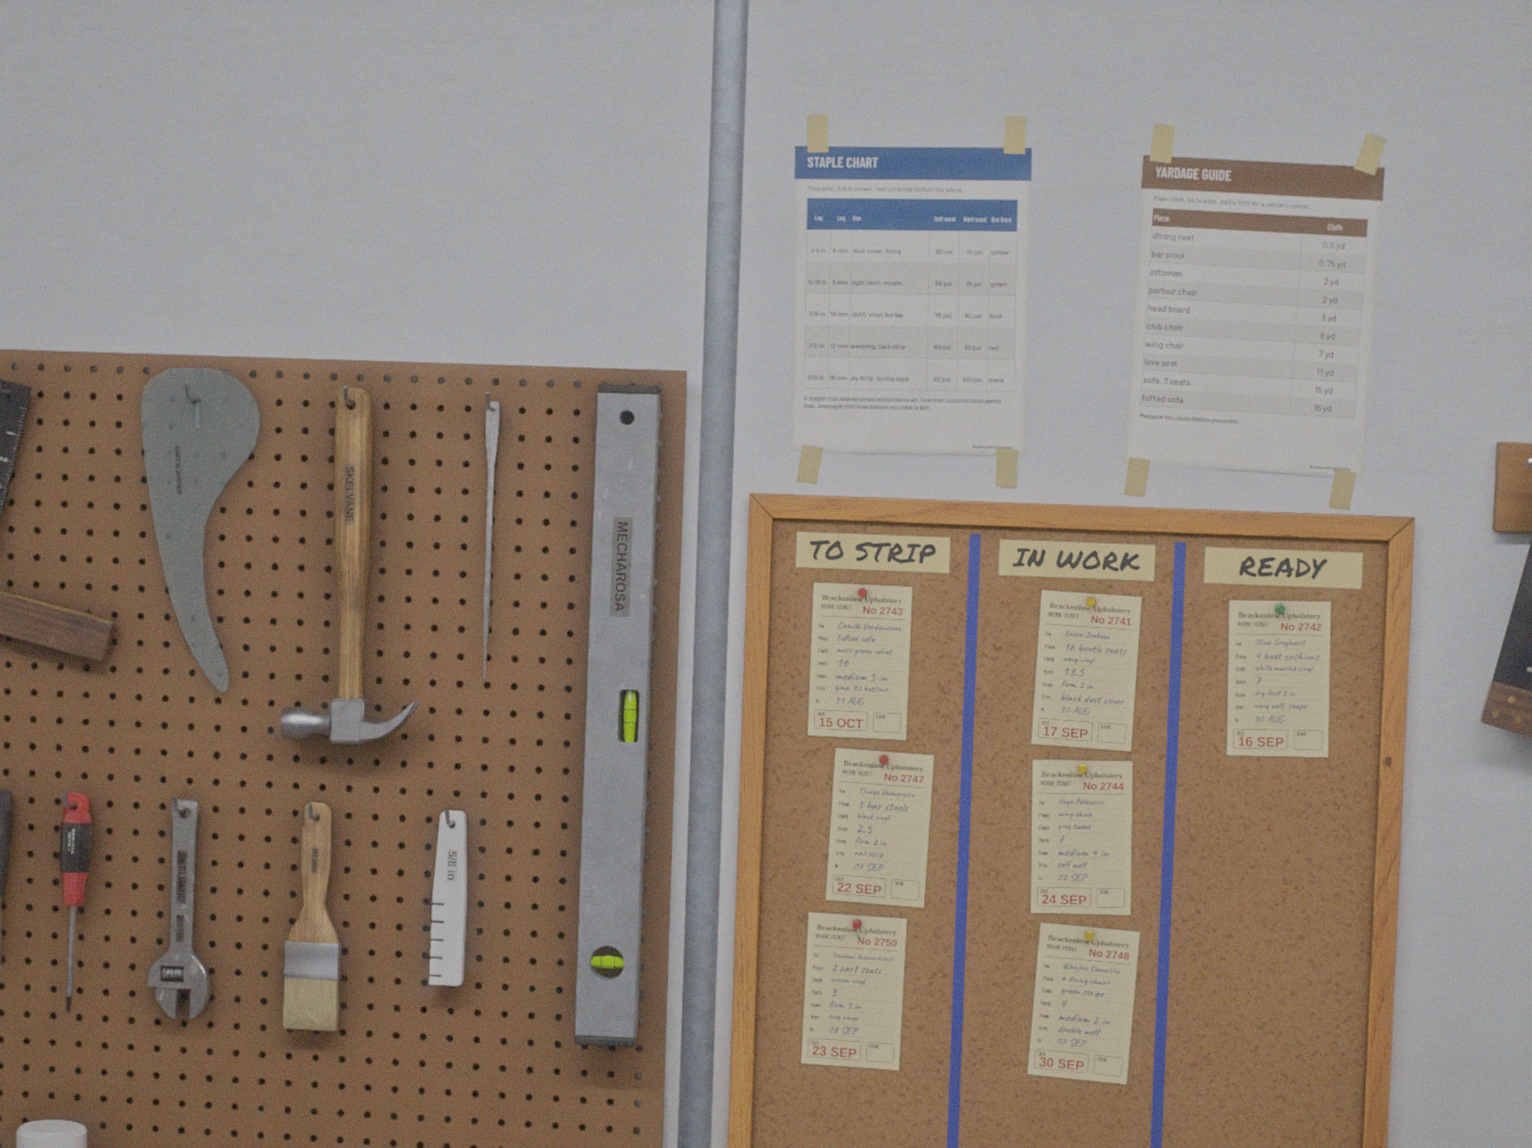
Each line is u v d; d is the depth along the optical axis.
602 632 2.896
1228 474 2.889
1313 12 2.861
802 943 2.941
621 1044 2.896
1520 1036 2.883
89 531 3.006
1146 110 2.882
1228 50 2.871
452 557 2.946
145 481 2.997
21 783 3.002
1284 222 2.872
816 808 2.933
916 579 2.913
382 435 2.948
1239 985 2.898
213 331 2.987
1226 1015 2.900
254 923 2.983
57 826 3.022
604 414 2.895
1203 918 2.899
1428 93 2.853
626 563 2.893
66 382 2.979
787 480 2.933
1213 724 2.890
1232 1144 2.905
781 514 2.917
